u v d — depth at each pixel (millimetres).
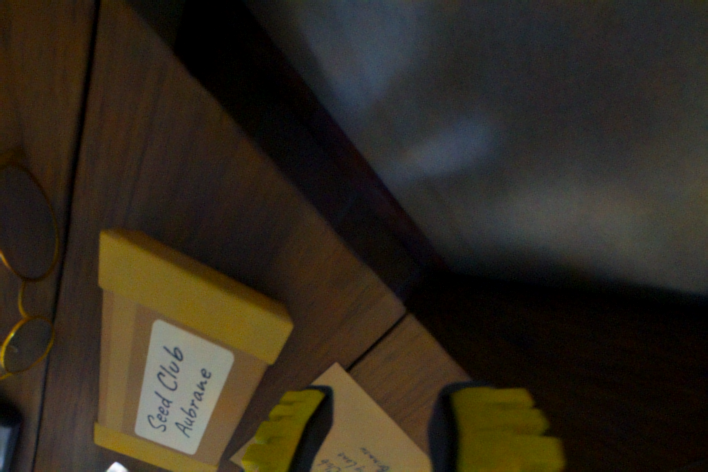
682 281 255
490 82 243
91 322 168
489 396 76
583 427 276
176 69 100
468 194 373
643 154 204
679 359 238
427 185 424
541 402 318
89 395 206
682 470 210
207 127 109
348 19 299
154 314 125
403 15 253
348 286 139
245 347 130
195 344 132
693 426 220
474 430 70
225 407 155
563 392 305
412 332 150
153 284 116
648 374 250
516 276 438
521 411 69
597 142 220
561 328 331
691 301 264
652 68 169
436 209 456
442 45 249
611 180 233
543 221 317
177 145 113
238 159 114
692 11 144
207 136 110
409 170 427
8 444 228
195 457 186
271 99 526
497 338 406
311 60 395
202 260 139
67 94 107
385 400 180
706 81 158
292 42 395
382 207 568
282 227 127
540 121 238
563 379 310
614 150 216
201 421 164
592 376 290
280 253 133
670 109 177
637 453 238
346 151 497
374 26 283
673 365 240
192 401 155
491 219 378
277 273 139
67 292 158
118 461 255
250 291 132
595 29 174
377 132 412
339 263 133
